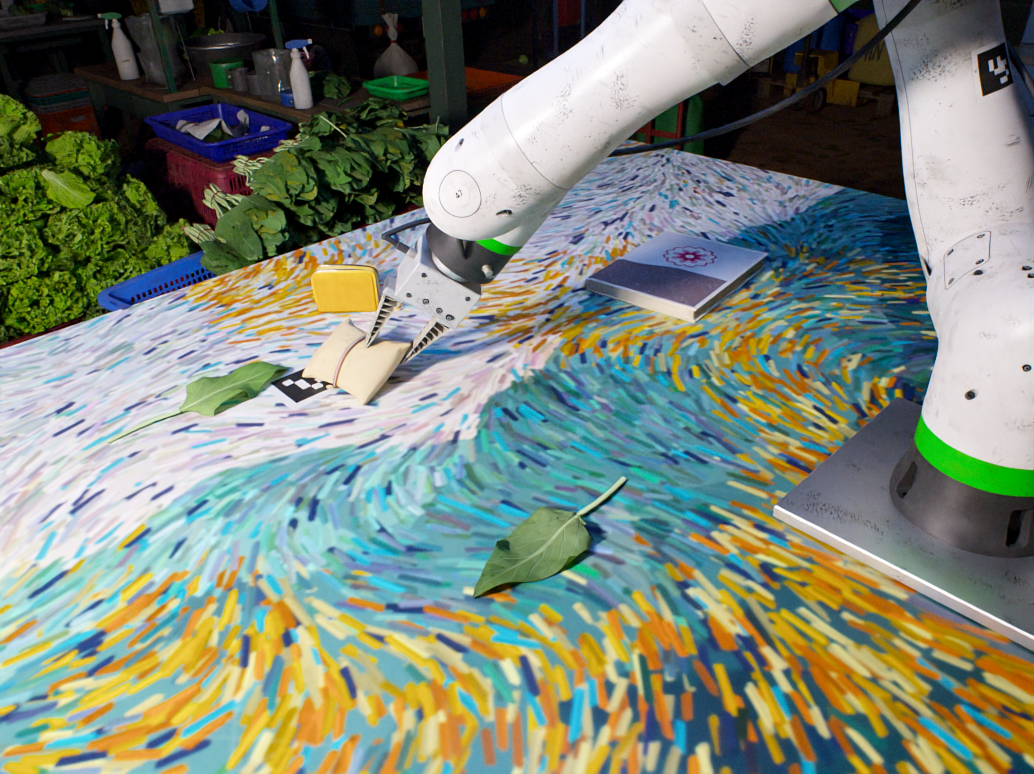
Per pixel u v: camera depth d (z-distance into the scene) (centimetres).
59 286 220.6
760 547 78.5
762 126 527.2
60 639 72.0
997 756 59.4
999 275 69.3
